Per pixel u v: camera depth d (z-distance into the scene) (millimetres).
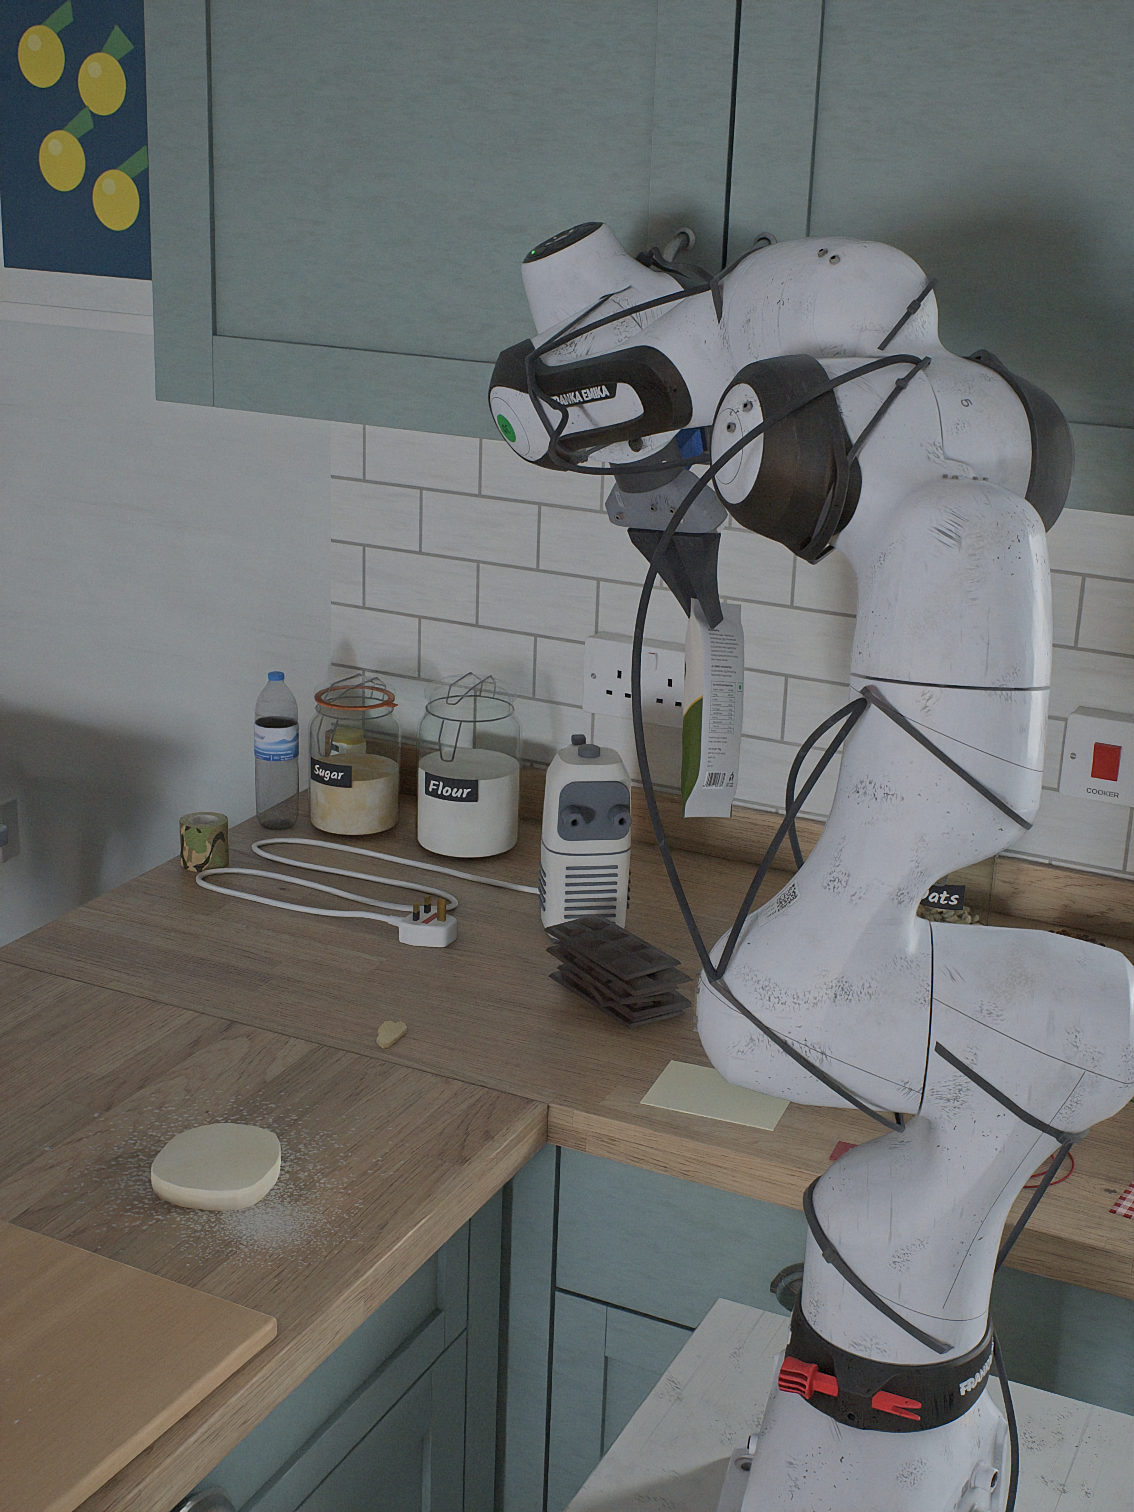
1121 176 1591
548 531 2258
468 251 1851
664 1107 1702
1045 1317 1580
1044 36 1588
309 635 2434
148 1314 1367
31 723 2662
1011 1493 1206
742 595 2178
